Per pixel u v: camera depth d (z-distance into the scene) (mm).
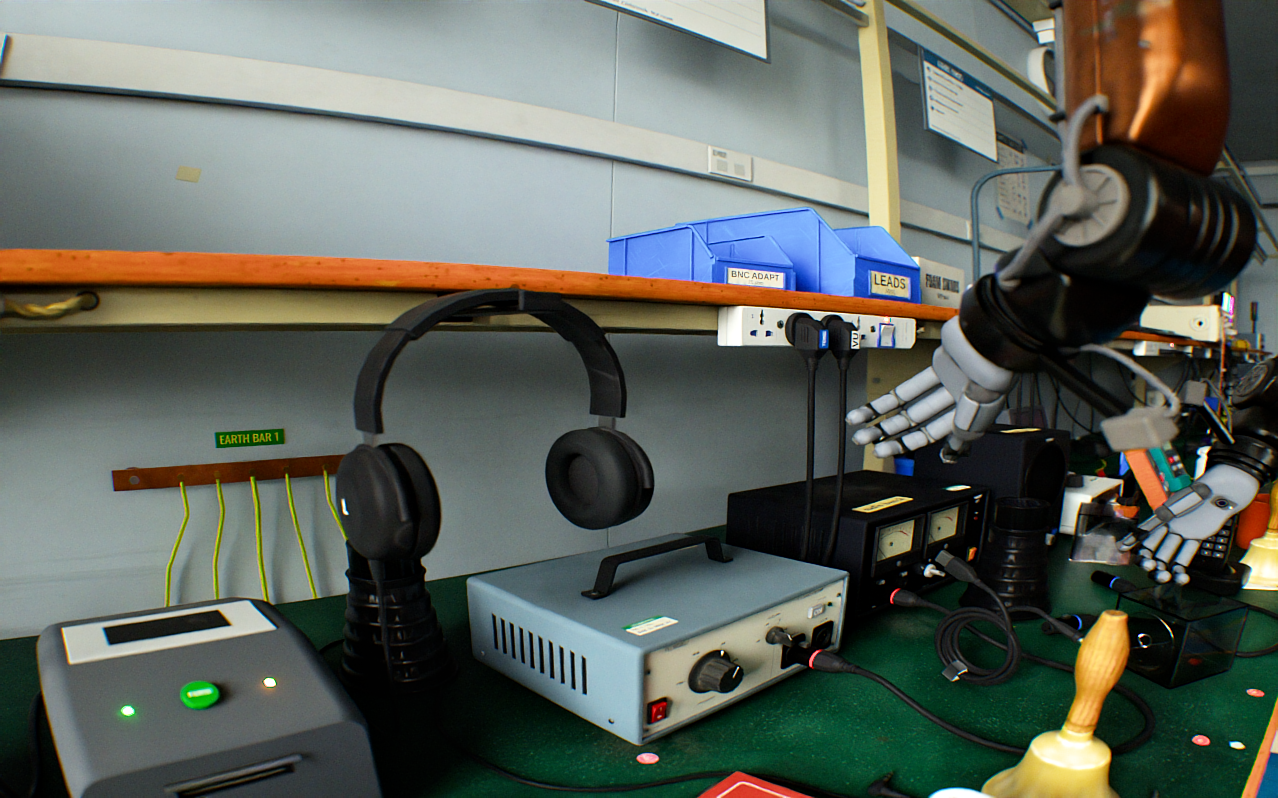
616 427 980
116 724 260
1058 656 541
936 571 694
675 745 431
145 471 598
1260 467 492
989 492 773
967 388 365
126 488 587
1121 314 281
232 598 433
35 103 508
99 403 586
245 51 625
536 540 914
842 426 644
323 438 734
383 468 349
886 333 709
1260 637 528
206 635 337
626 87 937
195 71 584
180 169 608
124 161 573
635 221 969
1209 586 644
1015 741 410
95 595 585
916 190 1420
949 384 408
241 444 677
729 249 735
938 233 1468
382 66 722
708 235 846
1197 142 237
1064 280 271
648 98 963
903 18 1382
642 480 435
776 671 512
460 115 773
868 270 731
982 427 378
